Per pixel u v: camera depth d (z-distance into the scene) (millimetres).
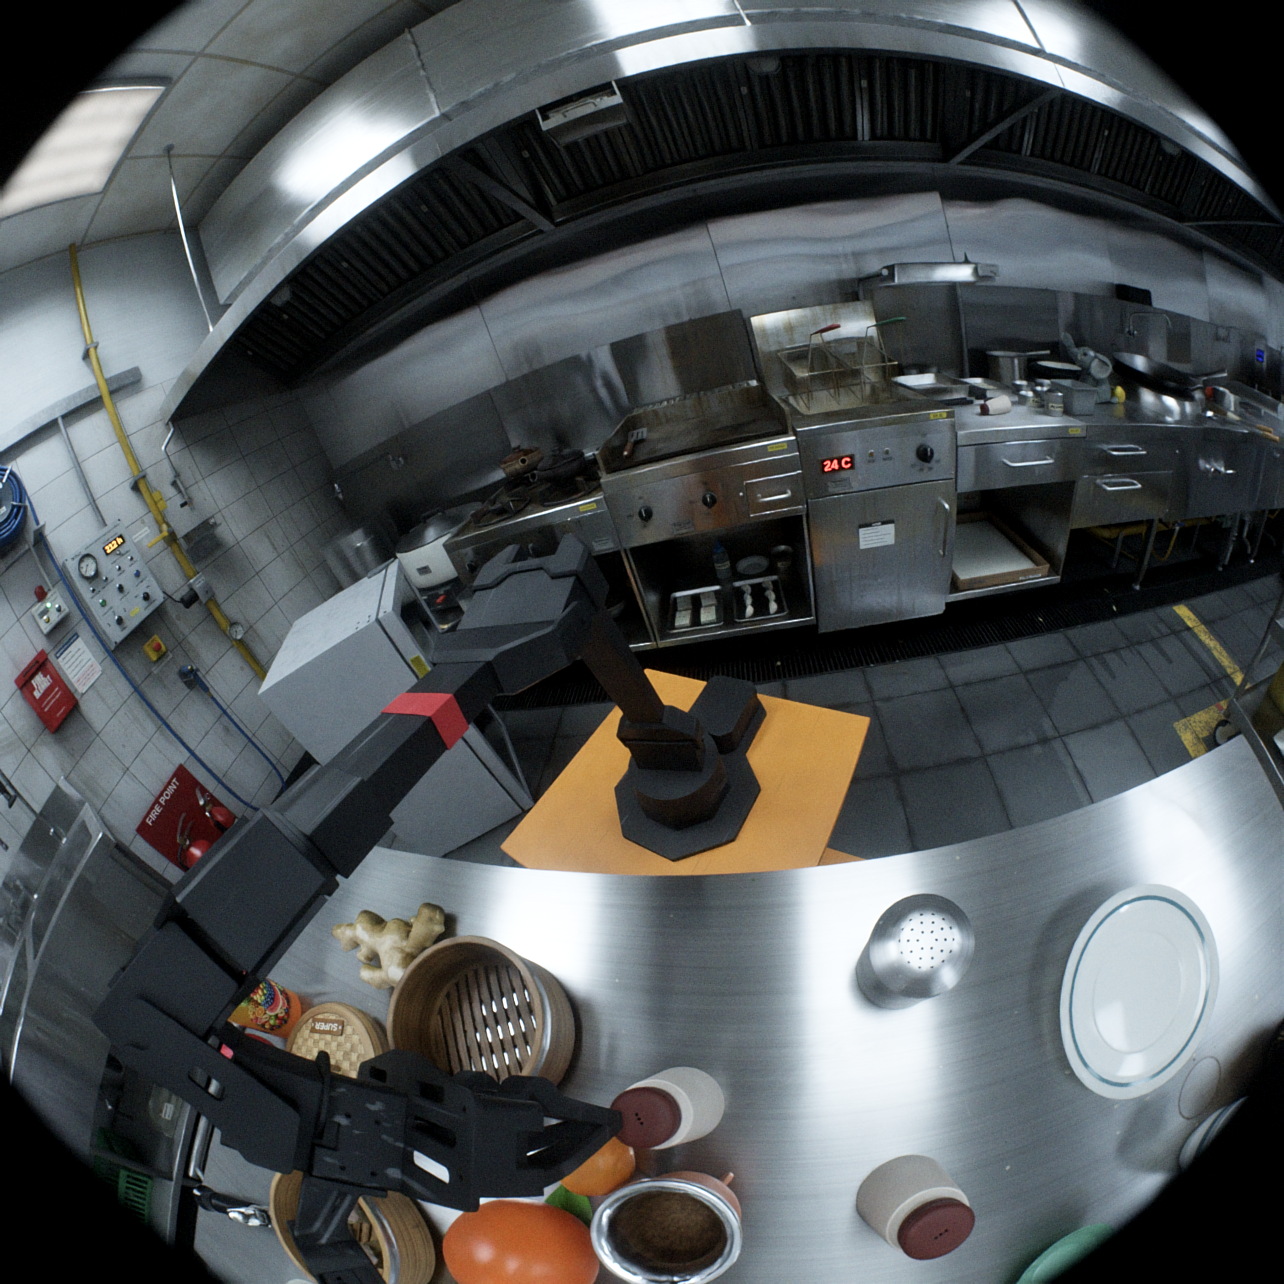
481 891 401
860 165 1090
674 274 1596
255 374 1725
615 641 390
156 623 1264
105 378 856
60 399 628
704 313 1692
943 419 999
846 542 1292
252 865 94
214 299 1358
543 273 1645
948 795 1012
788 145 1046
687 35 431
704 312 1689
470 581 1598
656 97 882
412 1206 123
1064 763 896
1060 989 158
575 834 611
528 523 1417
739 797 573
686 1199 132
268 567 1918
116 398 947
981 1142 99
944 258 1275
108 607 968
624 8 495
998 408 1030
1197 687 742
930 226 1197
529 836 628
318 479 2280
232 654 1659
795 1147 154
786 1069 207
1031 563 1297
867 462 1127
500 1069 239
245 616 1757
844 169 1135
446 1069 240
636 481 1281
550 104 605
